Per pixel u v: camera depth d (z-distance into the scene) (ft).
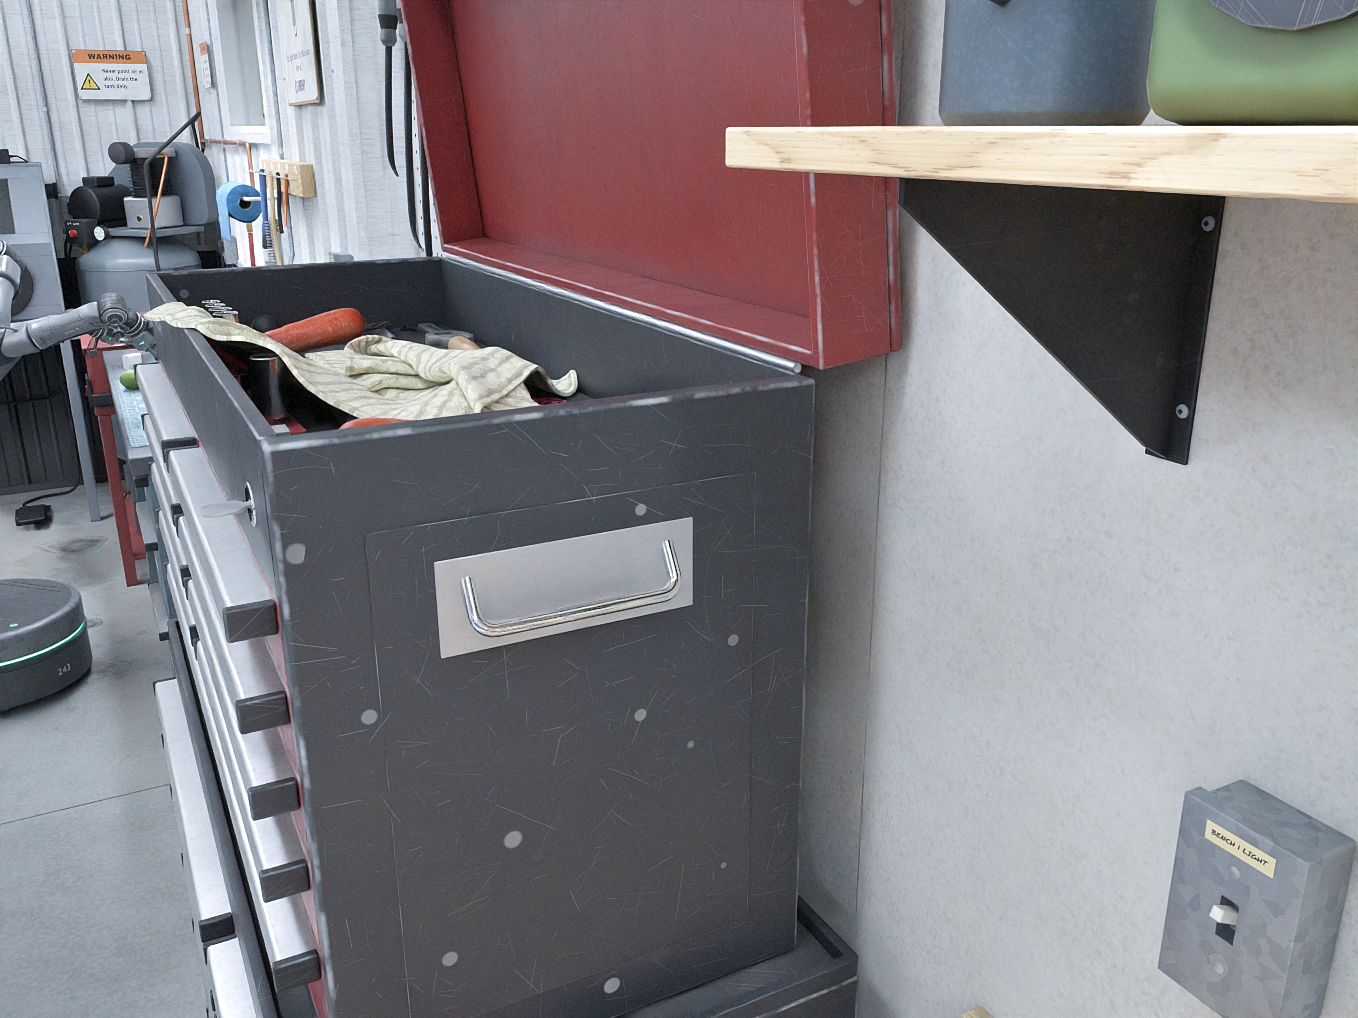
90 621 13.108
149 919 8.170
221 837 3.559
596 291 3.658
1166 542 2.154
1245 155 1.045
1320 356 1.831
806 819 3.514
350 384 3.404
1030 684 2.541
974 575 2.653
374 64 8.896
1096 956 2.484
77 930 8.061
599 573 2.474
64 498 17.464
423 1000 2.572
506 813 2.537
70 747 10.443
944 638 2.785
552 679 2.496
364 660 2.283
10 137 16.458
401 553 2.253
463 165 5.022
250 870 2.840
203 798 4.192
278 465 2.098
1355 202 0.967
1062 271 1.862
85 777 9.960
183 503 2.986
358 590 2.236
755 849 2.927
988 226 1.765
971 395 2.571
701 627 2.646
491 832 2.532
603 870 2.710
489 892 2.575
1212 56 1.199
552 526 2.392
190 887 4.212
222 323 3.318
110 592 13.924
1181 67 1.231
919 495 2.789
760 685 2.783
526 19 4.120
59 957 7.800
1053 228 1.828
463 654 2.378
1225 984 2.006
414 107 5.867
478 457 2.276
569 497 2.396
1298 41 1.120
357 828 2.379
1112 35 1.587
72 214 16.268
